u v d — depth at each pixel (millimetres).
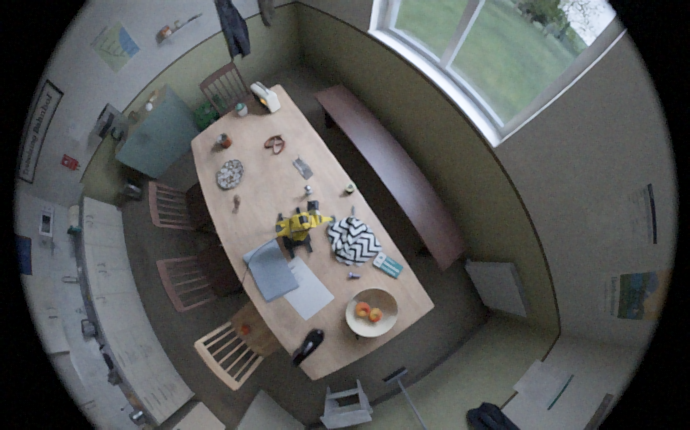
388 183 1372
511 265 988
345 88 1567
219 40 1205
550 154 494
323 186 1037
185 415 718
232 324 1098
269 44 1661
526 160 645
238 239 957
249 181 1031
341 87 1569
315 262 950
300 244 940
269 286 905
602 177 249
